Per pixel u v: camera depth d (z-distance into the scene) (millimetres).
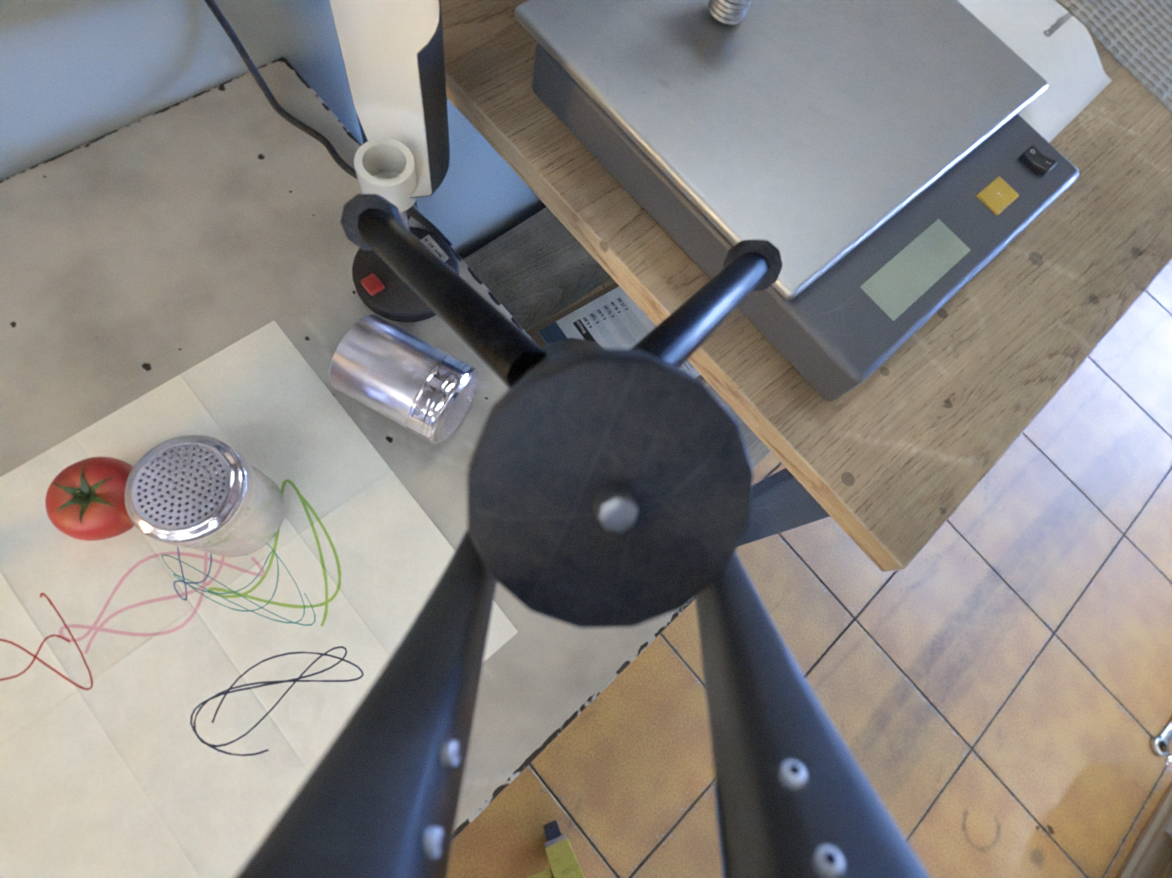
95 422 484
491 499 87
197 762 427
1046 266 500
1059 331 482
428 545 497
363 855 61
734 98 402
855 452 419
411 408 469
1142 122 577
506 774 457
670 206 413
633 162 415
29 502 459
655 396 86
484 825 1089
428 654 82
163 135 570
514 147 450
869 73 431
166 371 505
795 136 401
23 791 407
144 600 452
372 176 422
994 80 450
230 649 451
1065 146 549
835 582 1336
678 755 1177
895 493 414
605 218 443
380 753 70
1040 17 556
